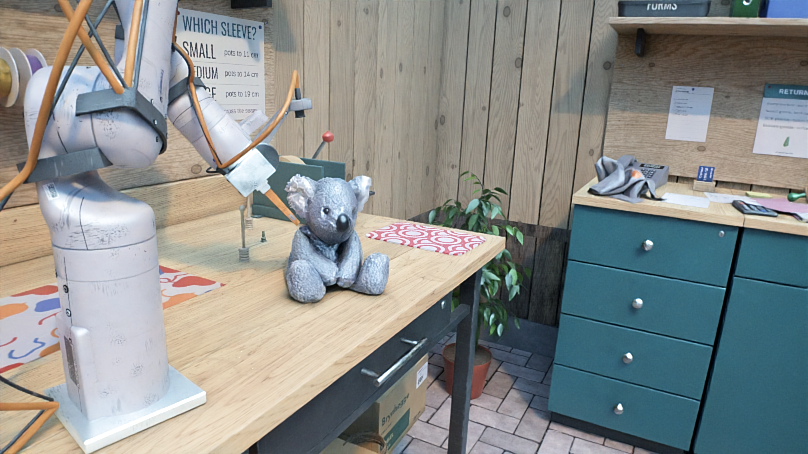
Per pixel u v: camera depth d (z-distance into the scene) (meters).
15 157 0.929
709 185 1.920
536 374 2.391
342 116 1.855
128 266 0.478
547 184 2.388
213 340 0.695
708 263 1.611
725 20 1.665
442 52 2.490
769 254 1.526
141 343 0.503
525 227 2.477
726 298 1.652
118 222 0.465
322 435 0.746
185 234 1.171
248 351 0.671
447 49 2.475
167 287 0.862
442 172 2.622
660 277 1.687
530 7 2.257
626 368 1.802
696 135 2.039
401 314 0.810
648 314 1.729
